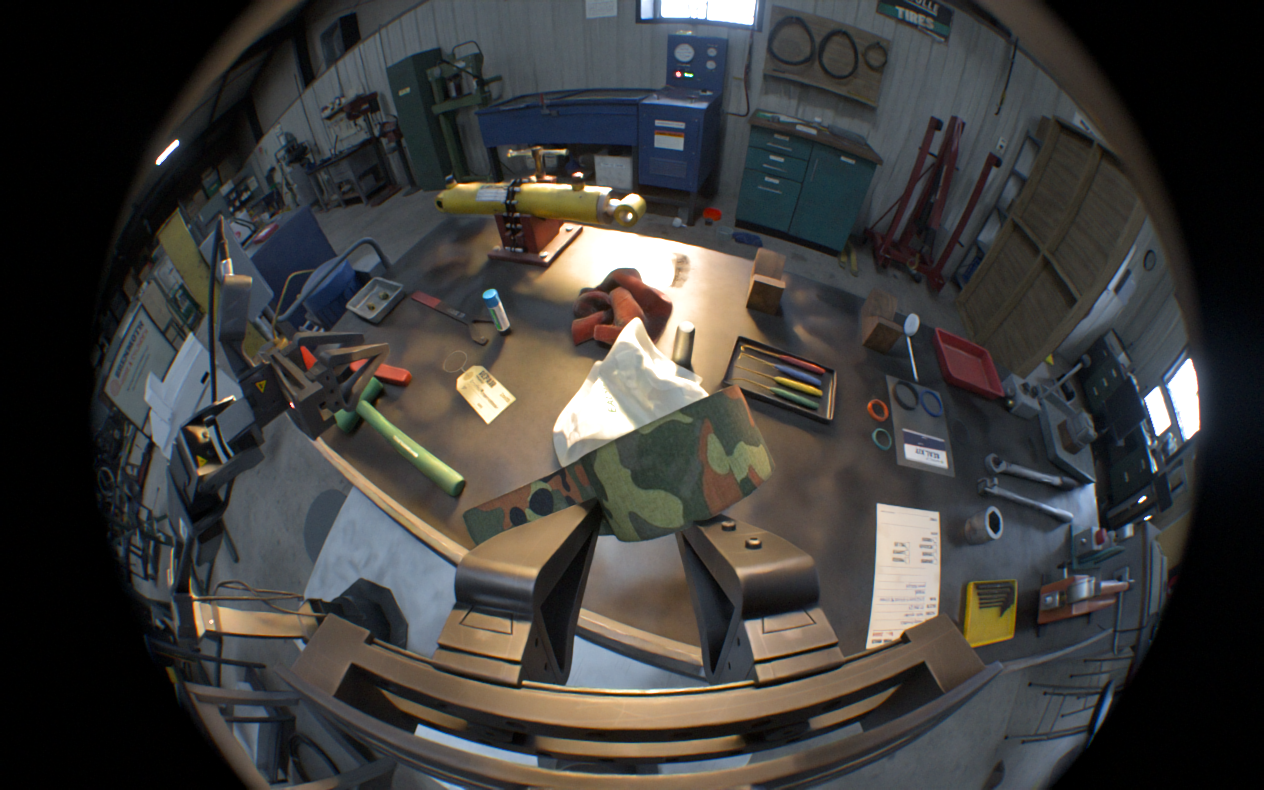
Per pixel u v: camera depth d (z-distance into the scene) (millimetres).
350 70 1767
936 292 2157
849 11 955
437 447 456
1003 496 384
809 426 487
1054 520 343
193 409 719
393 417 481
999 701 527
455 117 2578
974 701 599
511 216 629
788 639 53
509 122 1937
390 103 2366
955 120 1125
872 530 394
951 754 452
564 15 1531
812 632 54
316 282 617
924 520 393
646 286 562
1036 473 388
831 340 588
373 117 2521
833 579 361
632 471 108
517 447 462
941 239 2091
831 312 632
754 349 564
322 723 427
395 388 514
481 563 63
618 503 114
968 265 2100
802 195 1931
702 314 612
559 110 1801
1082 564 250
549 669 65
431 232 825
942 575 342
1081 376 1694
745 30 1411
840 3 927
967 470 434
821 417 479
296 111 2128
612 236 759
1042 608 222
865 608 334
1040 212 968
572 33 1689
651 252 721
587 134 1934
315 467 1243
